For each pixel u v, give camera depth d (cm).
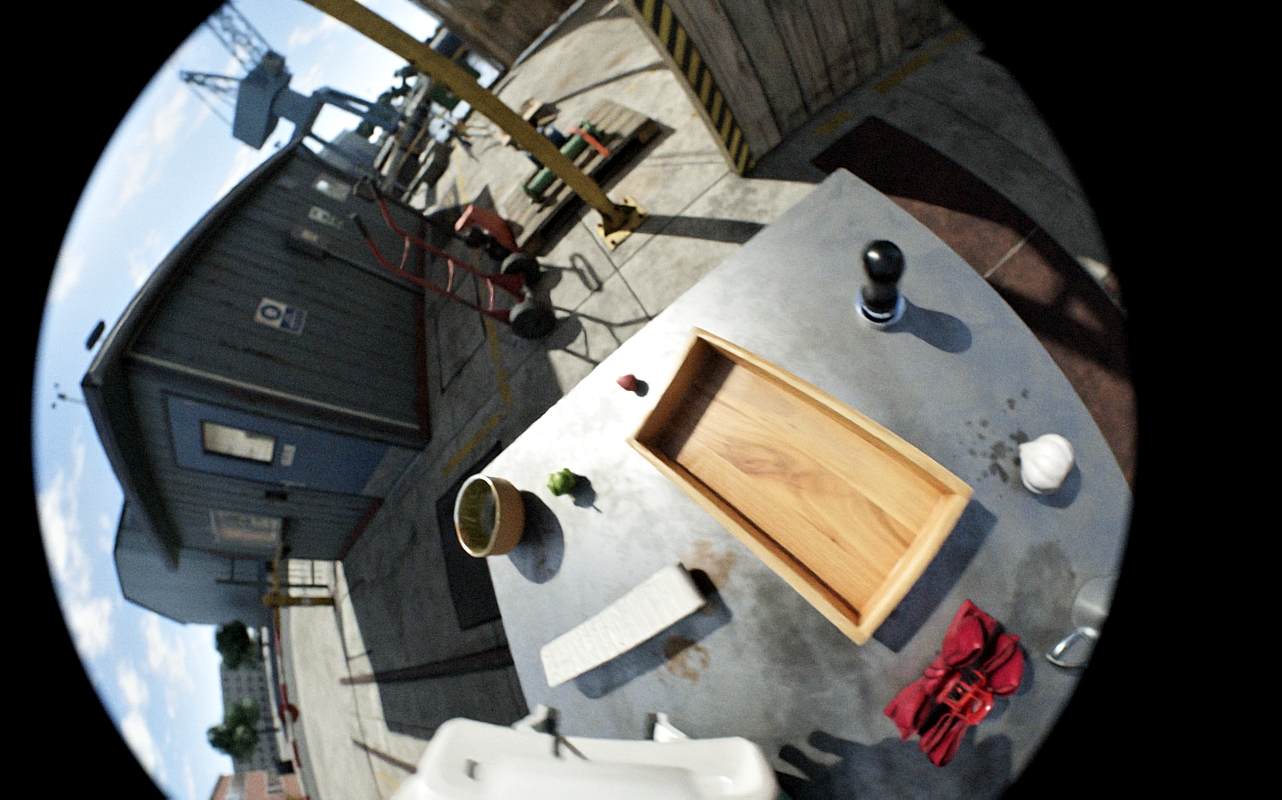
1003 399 18.4
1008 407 18.0
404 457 280.2
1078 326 41.4
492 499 58.6
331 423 215.8
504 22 390.8
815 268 32.7
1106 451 10.2
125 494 130.0
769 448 32.5
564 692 43.1
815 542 27.7
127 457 120.0
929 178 76.8
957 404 21.5
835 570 25.9
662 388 37.4
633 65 213.8
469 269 191.7
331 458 245.6
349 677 363.7
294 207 269.7
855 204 29.7
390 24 65.4
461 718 188.0
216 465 193.9
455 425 250.0
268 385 181.2
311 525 319.8
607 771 7.9
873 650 22.3
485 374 235.8
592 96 240.7
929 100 71.8
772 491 31.5
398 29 68.1
